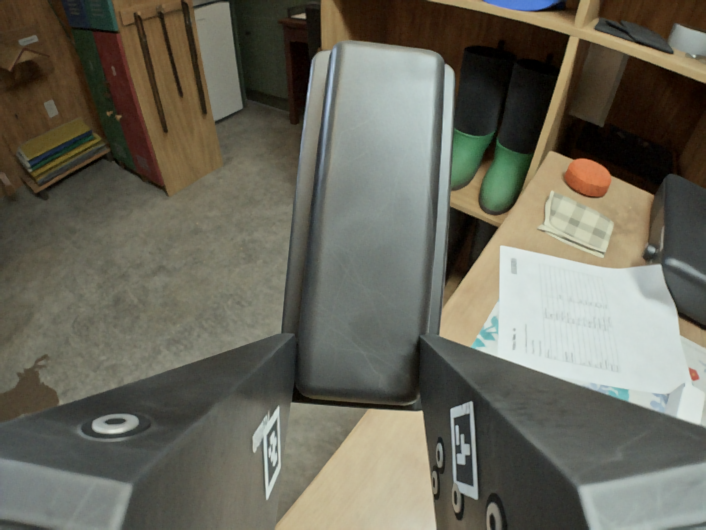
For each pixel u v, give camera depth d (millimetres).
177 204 2102
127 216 2026
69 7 1553
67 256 1802
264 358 81
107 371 1380
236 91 2748
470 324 486
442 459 79
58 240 1884
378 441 383
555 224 618
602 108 1002
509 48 1049
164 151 1979
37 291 1634
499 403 52
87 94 2386
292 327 131
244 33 2571
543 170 753
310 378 113
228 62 2557
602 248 581
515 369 71
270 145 2562
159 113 1784
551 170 755
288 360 107
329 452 1228
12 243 1862
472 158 1152
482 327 482
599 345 463
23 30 1822
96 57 1678
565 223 621
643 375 431
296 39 2284
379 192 116
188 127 2036
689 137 1814
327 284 114
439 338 109
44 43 1953
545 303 510
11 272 1711
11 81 1880
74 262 1774
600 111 1011
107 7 1368
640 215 668
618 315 497
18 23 1799
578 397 52
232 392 57
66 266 1753
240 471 59
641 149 1841
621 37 655
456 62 1174
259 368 74
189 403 50
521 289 527
